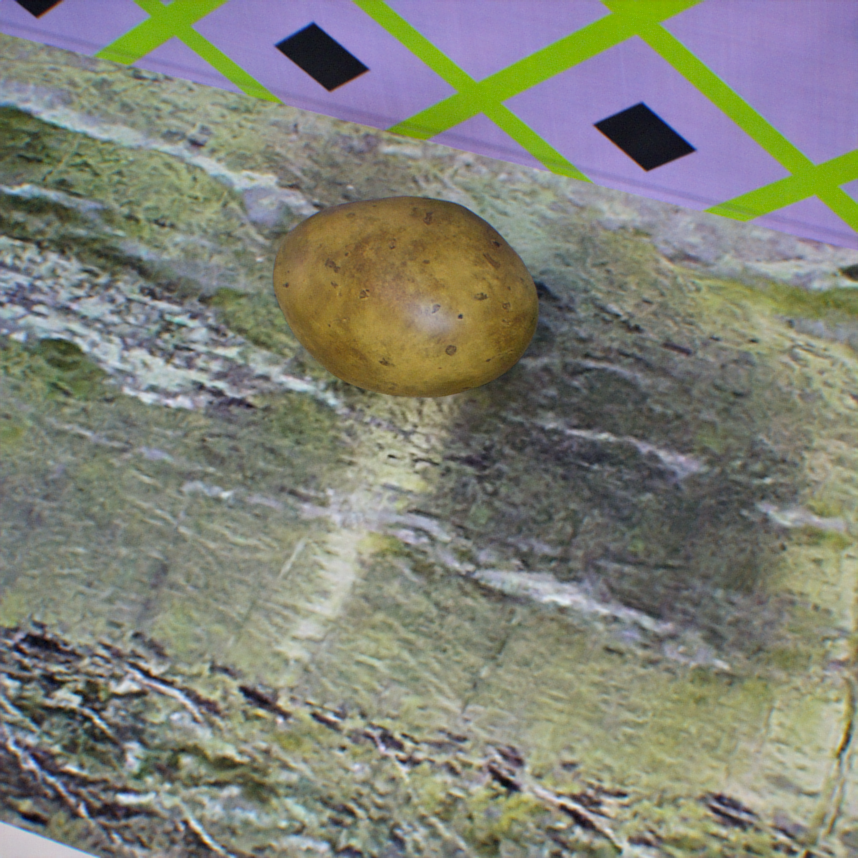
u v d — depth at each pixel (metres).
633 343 0.916
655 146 0.923
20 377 0.940
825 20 0.829
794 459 0.882
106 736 0.854
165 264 0.961
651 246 0.939
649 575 0.863
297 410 0.917
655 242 0.940
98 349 0.943
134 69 1.017
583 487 0.885
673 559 0.866
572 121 0.931
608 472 0.888
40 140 1.002
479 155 0.972
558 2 0.877
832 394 0.894
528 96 0.929
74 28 1.013
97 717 0.858
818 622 0.846
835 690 0.832
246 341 0.937
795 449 0.884
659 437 0.893
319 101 0.986
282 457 0.907
